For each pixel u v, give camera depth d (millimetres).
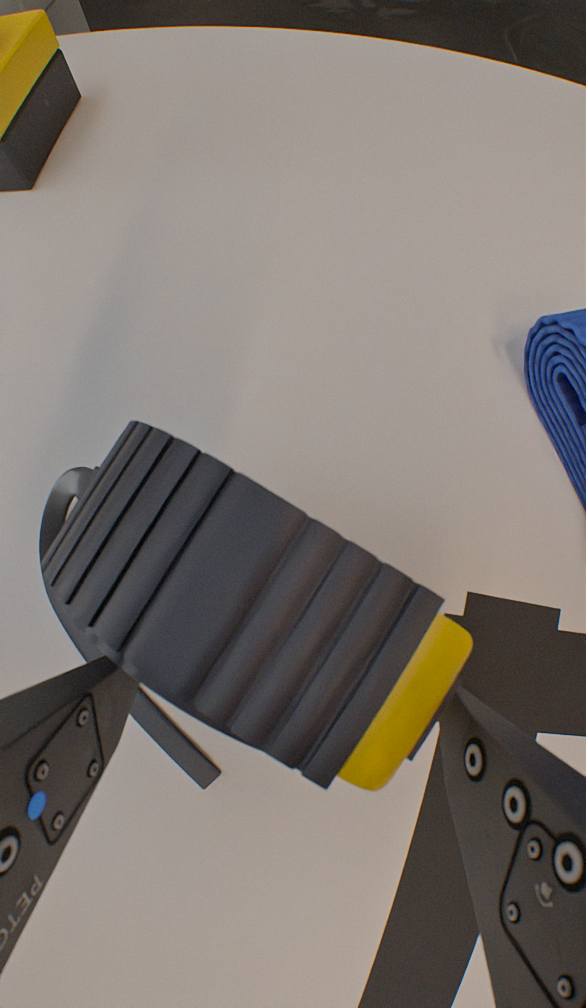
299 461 170
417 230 183
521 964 55
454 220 183
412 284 179
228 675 77
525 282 177
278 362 177
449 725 97
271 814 152
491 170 187
